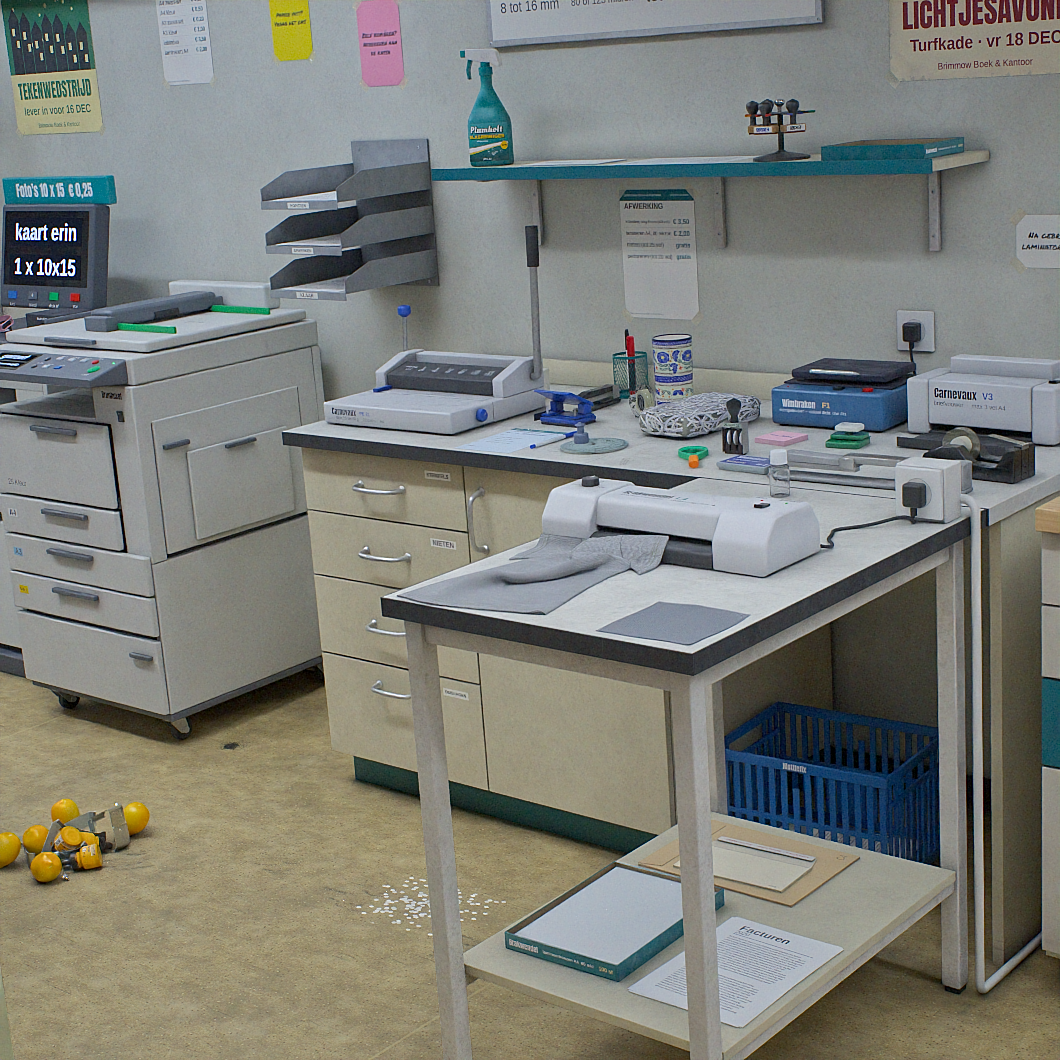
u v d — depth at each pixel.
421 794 2.956
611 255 4.399
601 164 4.151
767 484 3.413
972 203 3.781
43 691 5.340
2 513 5.001
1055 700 3.121
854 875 3.264
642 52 4.208
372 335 4.974
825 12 3.891
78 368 4.581
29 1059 3.328
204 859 4.121
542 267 4.543
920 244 3.877
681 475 3.534
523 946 3.062
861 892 3.198
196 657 4.805
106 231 5.258
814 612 2.737
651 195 4.283
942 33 3.734
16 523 4.969
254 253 5.196
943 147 3.652
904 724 3.884
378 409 4.158
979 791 3.195
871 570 2.855
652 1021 2.826
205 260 5.336
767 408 4.100
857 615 4.195
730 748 3.957
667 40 4.157
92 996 3.541
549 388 4.424
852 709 4.264
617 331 4.441
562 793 3.996
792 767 3.721
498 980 3.003
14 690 5.368
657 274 4.325
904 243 3.900
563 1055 3.214
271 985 3.533
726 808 3.597
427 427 4.076
